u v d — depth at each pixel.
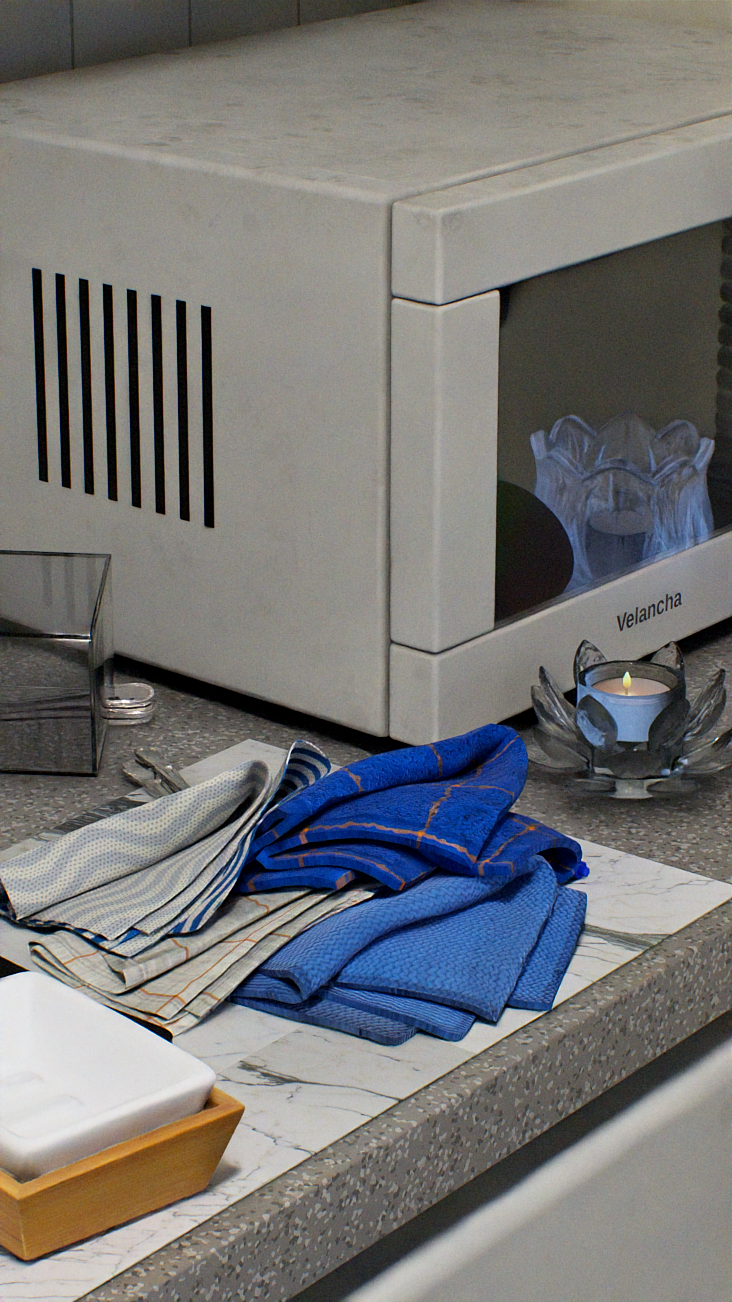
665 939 1.355
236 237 1.500
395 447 1.471
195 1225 1.135
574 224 1.496
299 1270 1.167
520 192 1.460
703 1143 1.390
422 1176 1.219
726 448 1.654
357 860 1.313
